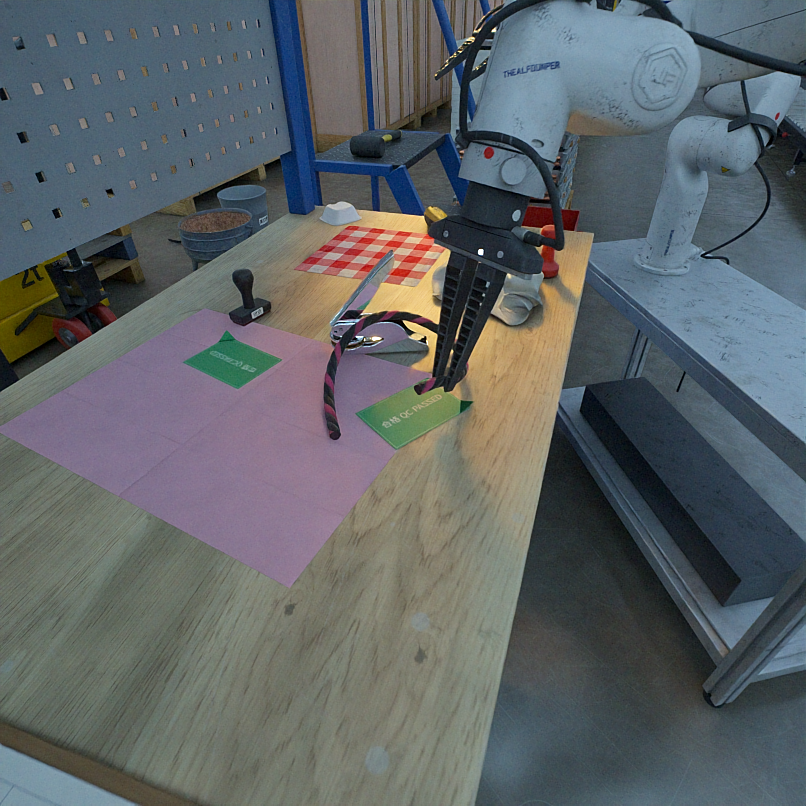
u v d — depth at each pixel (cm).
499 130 38.4
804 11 37.9
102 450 49.0
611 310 230.6
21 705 31.3
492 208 41.4
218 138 76.4
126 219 64.2
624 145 478.2
